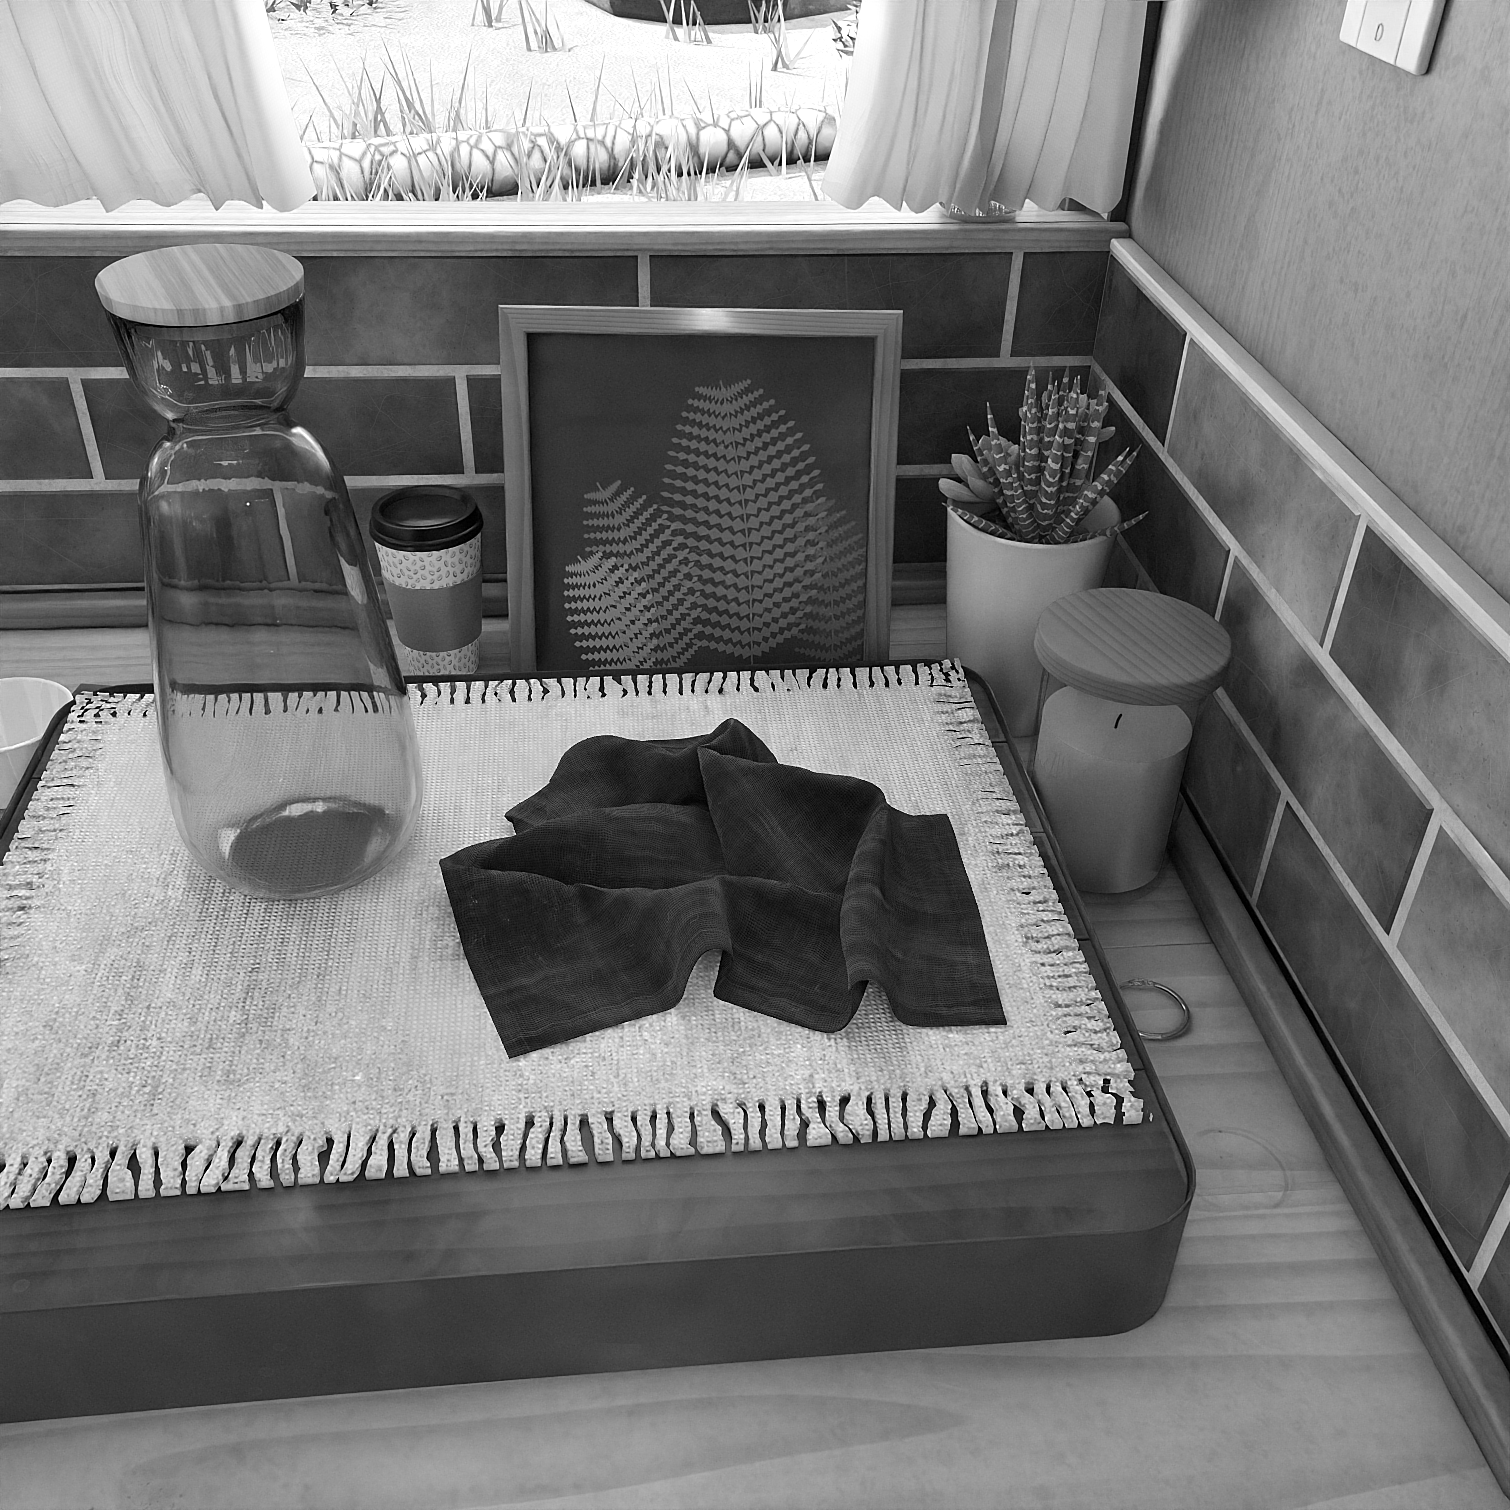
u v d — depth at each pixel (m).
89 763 0.734
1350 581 0.618
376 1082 0.572
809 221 0.877
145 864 0.675
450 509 0.860
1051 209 0.852
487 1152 0.544
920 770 0.746
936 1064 0.585
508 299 0.874
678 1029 0.598
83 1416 0.524
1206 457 0.758
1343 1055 0.639
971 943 0.641
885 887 0.646
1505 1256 0.530
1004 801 0.725
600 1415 0.527
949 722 0.786
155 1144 0.549
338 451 0.917
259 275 0.537
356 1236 0.518
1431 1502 0.510
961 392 0.933
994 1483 0.510
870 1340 0.544
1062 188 0.848
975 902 0.662
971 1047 0.593
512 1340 0.523
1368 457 0.624
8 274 0.841
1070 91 0.820
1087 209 0.908
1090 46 0.797
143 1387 0.517
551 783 0.700
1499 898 0.525
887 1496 0.506
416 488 0.880
